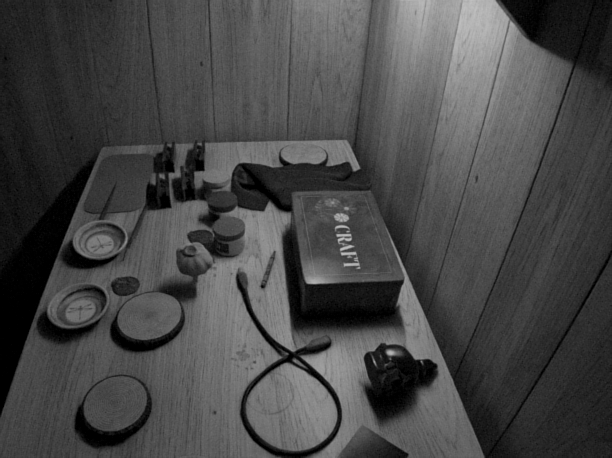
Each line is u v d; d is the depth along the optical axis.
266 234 0.895
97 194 0.964
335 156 1.151
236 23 1.034
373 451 0.504
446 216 0.734
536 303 0.507
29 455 0.523
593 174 0.410
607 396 0.396
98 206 0.931
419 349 0.699
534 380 0.512
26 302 1.438
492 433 0.605
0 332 1.337
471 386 0.666
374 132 1.093
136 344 0.663
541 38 0.468
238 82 1.120
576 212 0.436
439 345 0.777
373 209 0.841
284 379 0.645
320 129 1.231
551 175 0.472
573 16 0.415
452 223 0.714
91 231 0.836
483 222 0.620
